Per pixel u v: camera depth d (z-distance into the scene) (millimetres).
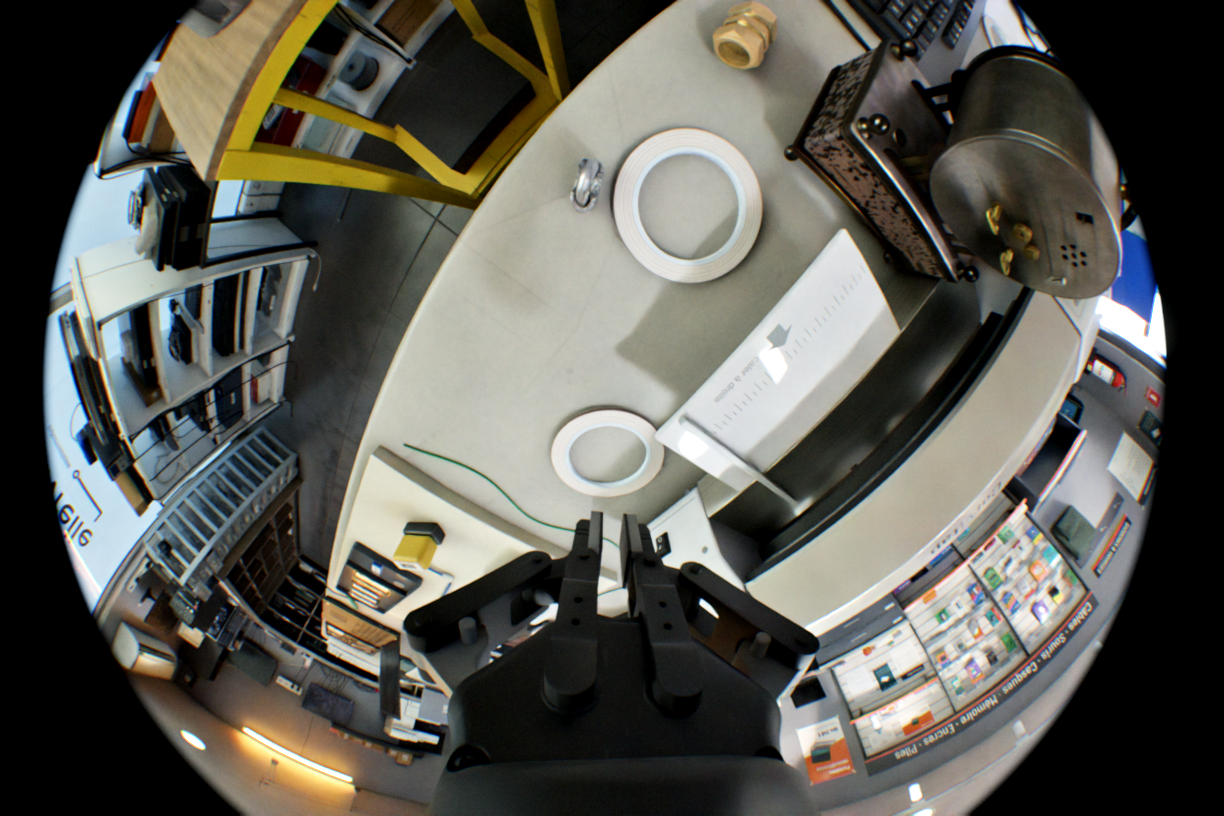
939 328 163
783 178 171
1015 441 90
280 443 1376
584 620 70
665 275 201
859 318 162
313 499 1657
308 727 1053
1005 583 817
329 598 516
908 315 165
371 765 1161
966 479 112
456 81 534
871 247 190
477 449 275
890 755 643
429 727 1938
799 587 168
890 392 190
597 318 220
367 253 951
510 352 230
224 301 588
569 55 674
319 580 2166
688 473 296
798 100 141
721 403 189
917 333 166
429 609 67
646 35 125
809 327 165
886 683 1147
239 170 142
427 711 992
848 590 148
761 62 129
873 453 223
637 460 285
